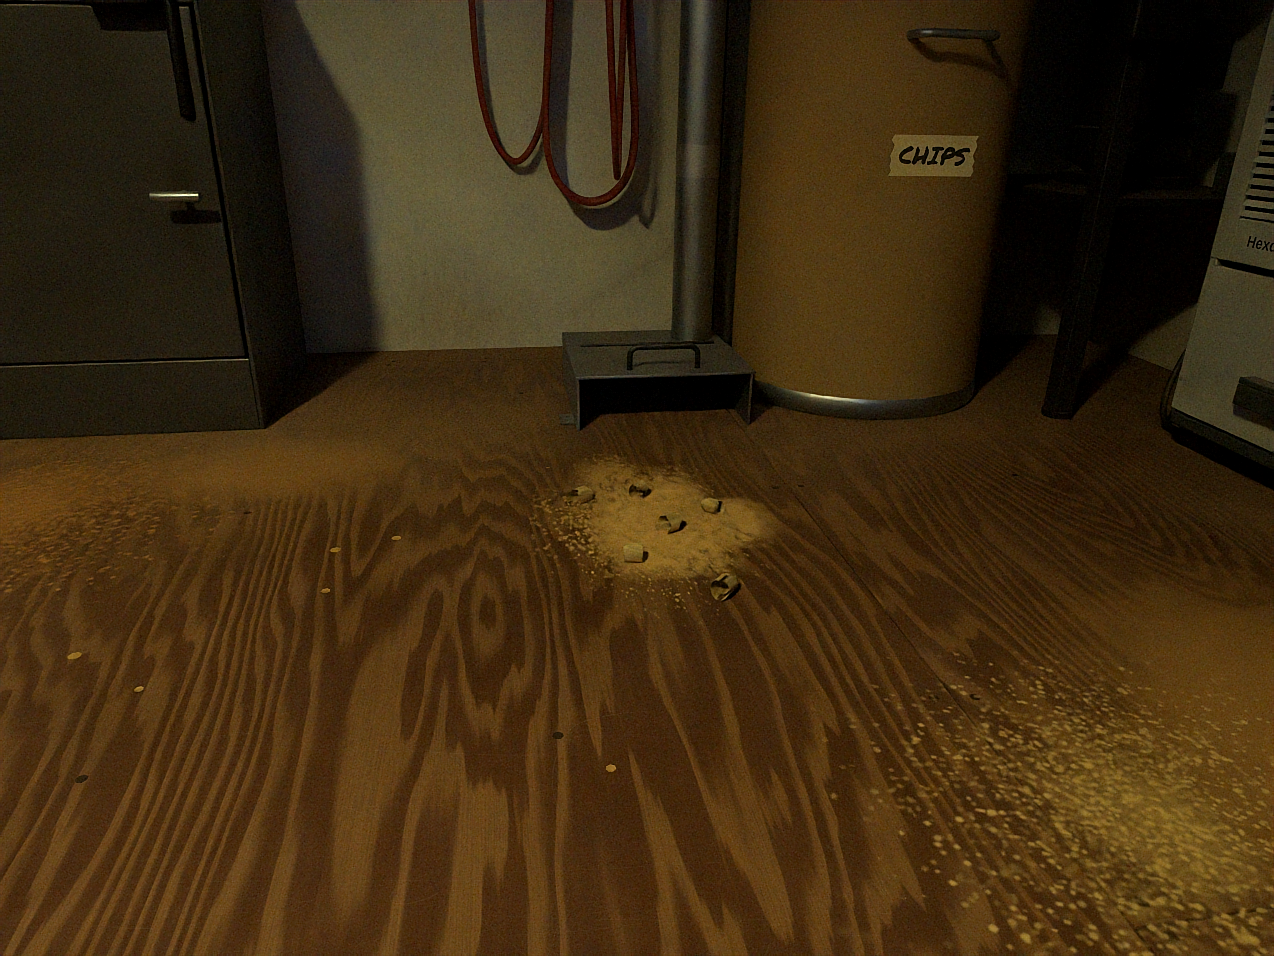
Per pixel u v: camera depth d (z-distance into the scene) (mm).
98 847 514
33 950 450
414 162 1460
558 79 1443
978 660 705
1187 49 1178
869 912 481
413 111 1429
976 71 1087
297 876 498
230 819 537
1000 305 1724
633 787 569
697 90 1203
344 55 1382
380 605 773
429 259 1526
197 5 984
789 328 1254
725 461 1100
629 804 555
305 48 1369
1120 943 462
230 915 473
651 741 611
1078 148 1333
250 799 553
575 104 1462
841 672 688
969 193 1154
